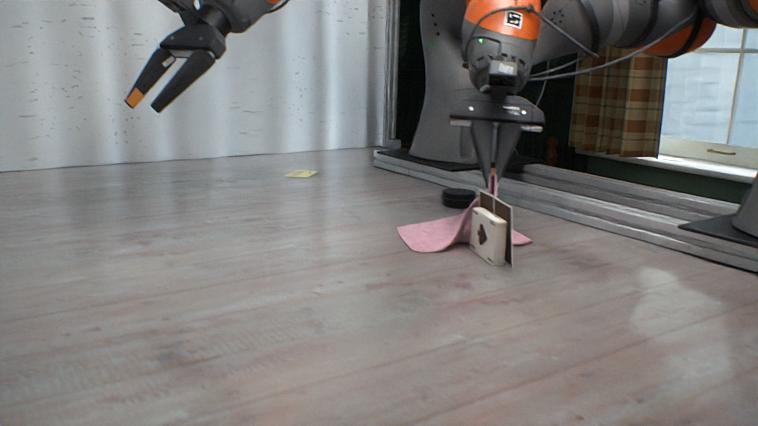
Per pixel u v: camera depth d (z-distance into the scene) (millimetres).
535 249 1020
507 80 1012
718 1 1091
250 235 1052
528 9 1091
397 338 691
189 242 1006
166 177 1491
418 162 1516
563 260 969
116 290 802
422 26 1554
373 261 940
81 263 896
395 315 751
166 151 1705
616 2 1155
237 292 807
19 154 1517
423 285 849
